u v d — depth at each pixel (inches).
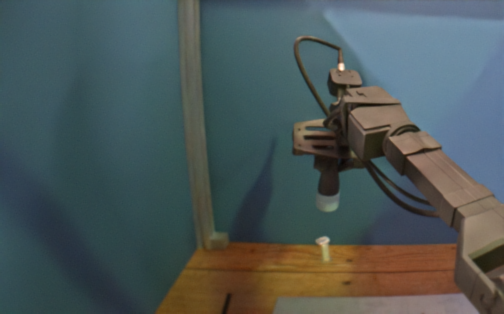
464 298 26.58
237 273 27.44
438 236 33.41
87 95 17.23
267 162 30.12
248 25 28.06
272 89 29.15
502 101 31.85
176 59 26.23
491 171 32.90
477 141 32.20
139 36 21.55
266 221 31.02
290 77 29.18
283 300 24.86
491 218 11.33
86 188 17.10
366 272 29.26
